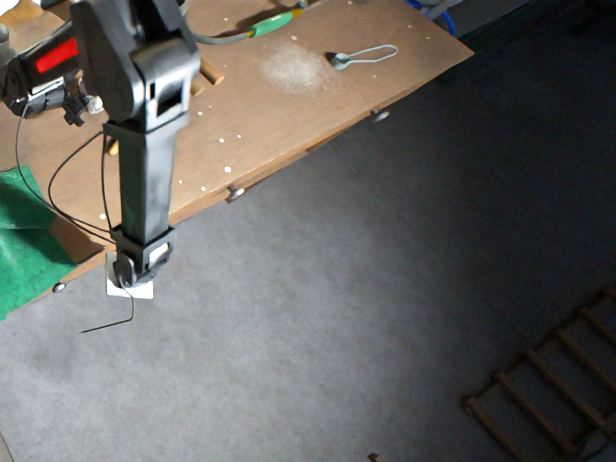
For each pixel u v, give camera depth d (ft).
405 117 5.967
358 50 2.631
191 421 4.268
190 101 2.450
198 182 2.212
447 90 6.187
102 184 1.426
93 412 4.303
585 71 6.355
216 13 2.776
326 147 5.740
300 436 4.211
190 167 2.252
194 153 2.292
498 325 4.694
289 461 4.116
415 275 4.947
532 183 5.497
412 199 5.390
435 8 2.890
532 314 4.748
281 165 3.943
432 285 4.894
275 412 4.305
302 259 5.031
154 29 1.095
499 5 4.619
